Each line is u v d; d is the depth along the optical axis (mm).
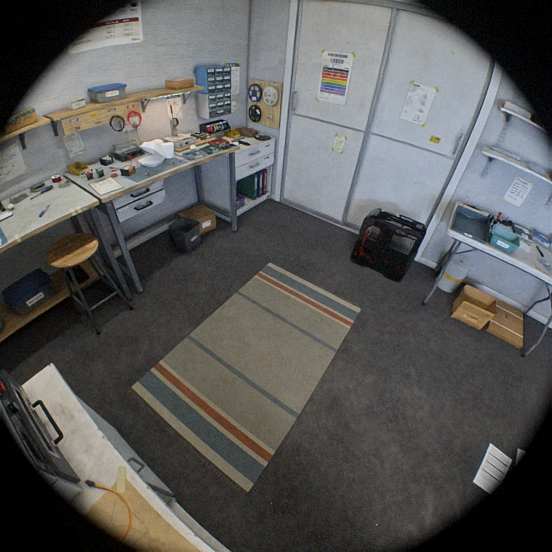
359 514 1182
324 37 2088
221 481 1265
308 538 1100
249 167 2768
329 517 1172
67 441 685
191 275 2318
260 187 3153
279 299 2184
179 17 1804
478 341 2001
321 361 1806
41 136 1495
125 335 1838
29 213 1346
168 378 1640
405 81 1972
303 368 1760
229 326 1959
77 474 626
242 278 2336
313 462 1361
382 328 2047
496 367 1830
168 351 1780
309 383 1688
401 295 2321
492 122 1719
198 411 1512
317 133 2637
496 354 1915
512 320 2124
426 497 1231
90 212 1495
